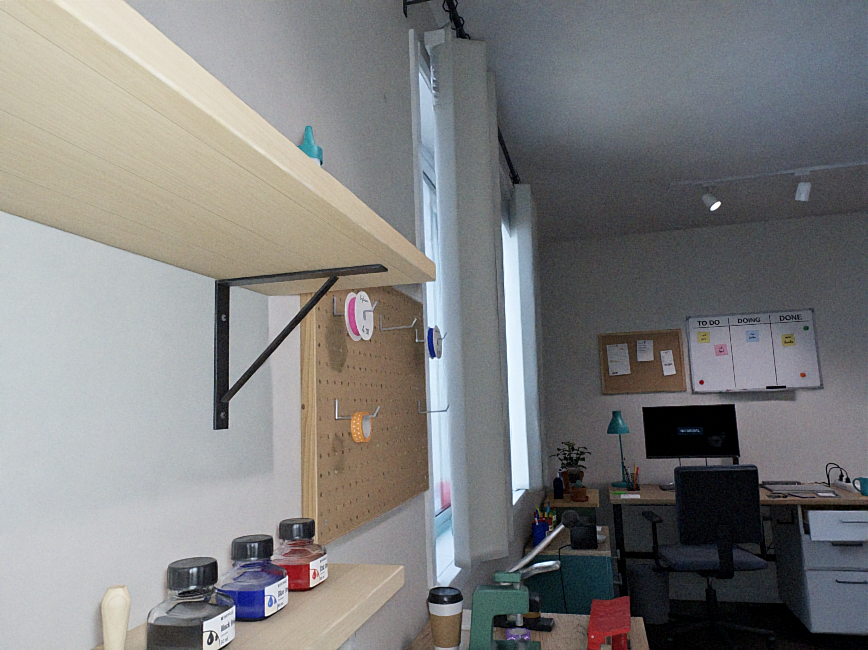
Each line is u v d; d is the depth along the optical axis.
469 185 1.584
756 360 4.066
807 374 3.980
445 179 1.523
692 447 3.807
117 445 0.519
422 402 1.349
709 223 4.174
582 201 3.614
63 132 0.313
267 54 0.822
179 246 0.532
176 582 0.453
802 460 3.937
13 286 0.435
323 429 0.856
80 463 0.481
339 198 0.451
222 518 0.653
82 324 0.492
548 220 3.966
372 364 1.063
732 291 4.164
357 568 0.683
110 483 0.508
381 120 1.280
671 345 4.208
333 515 0.868
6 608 0.414
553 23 1.905
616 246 4.394
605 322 4.349
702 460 4.084
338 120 1.049
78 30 0.232
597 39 1.998
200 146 0.336
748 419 4.044
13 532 0.422
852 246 4.014
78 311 0.489
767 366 4.045
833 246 4.042
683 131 2.714
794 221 4.120
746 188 3.495
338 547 0.929
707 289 4.205
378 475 1.058
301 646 0.462
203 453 0.630
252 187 0.399
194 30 0.666
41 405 0.450
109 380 0.515
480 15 1.853
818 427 3.937
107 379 0.513
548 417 4.368
